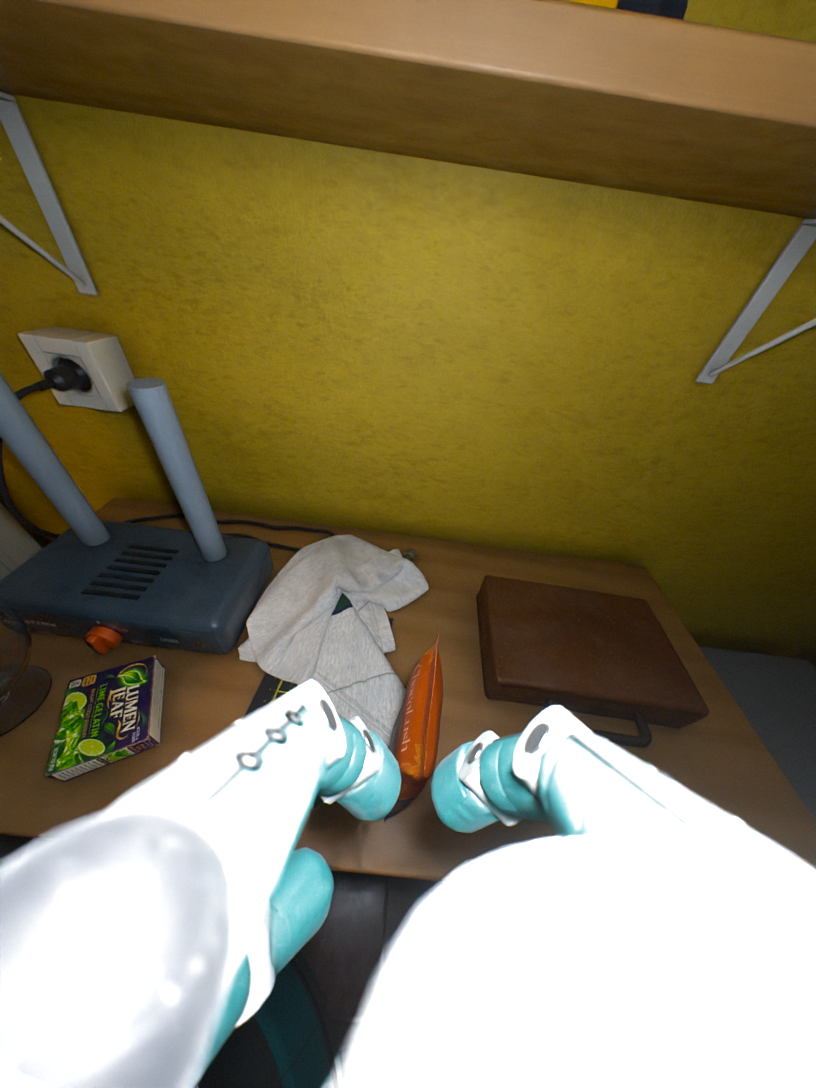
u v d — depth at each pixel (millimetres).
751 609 661
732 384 390
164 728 319
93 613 336
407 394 425
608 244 316
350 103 193
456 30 134
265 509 575
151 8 136
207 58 165
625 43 133
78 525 373
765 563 576
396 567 472
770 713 601
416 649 412
